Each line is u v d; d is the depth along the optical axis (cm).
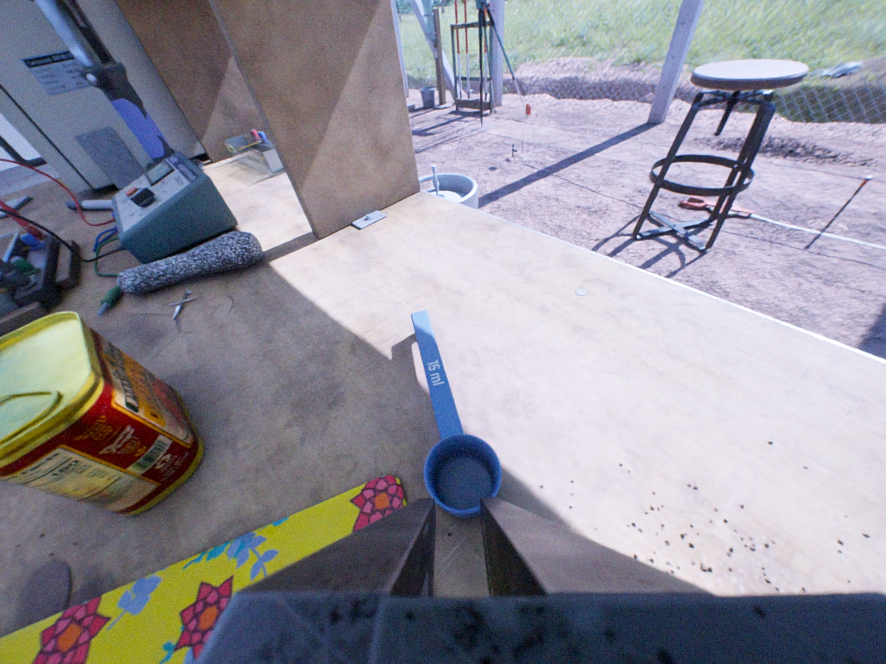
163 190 39.2
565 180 220.5
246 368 24.6
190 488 18.5
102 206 54.8
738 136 236.3
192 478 18.9
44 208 62.3
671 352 20.6
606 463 16.5
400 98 35.0
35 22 47.5
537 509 15.5
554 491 15.9
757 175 192.7
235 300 31.1
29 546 17.3
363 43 30.0
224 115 64.9
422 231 35.7
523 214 195.3
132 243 35.7
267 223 42.6
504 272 28.7
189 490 18.4
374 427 19.7
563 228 178.8
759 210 167.1
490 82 340.8
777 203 169.5
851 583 12.2
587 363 20.9
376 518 15.9
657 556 13.6
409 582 5.1
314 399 21.7
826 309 117.8
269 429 20.5
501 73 360.8
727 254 146.2
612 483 15.8
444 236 34.3
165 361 26.3
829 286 125.3
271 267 34.5
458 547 14.8
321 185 34.2
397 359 23.2
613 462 16.5
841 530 13.4
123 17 52.7
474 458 17.2
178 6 53.5
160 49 54.7
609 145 254.5
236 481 18.4
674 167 213.6
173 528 17.0
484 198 217.1
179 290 33.8
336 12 27.4
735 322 21.6
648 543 14.0
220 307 30.6
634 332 22.1
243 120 67.3
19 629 14.5
